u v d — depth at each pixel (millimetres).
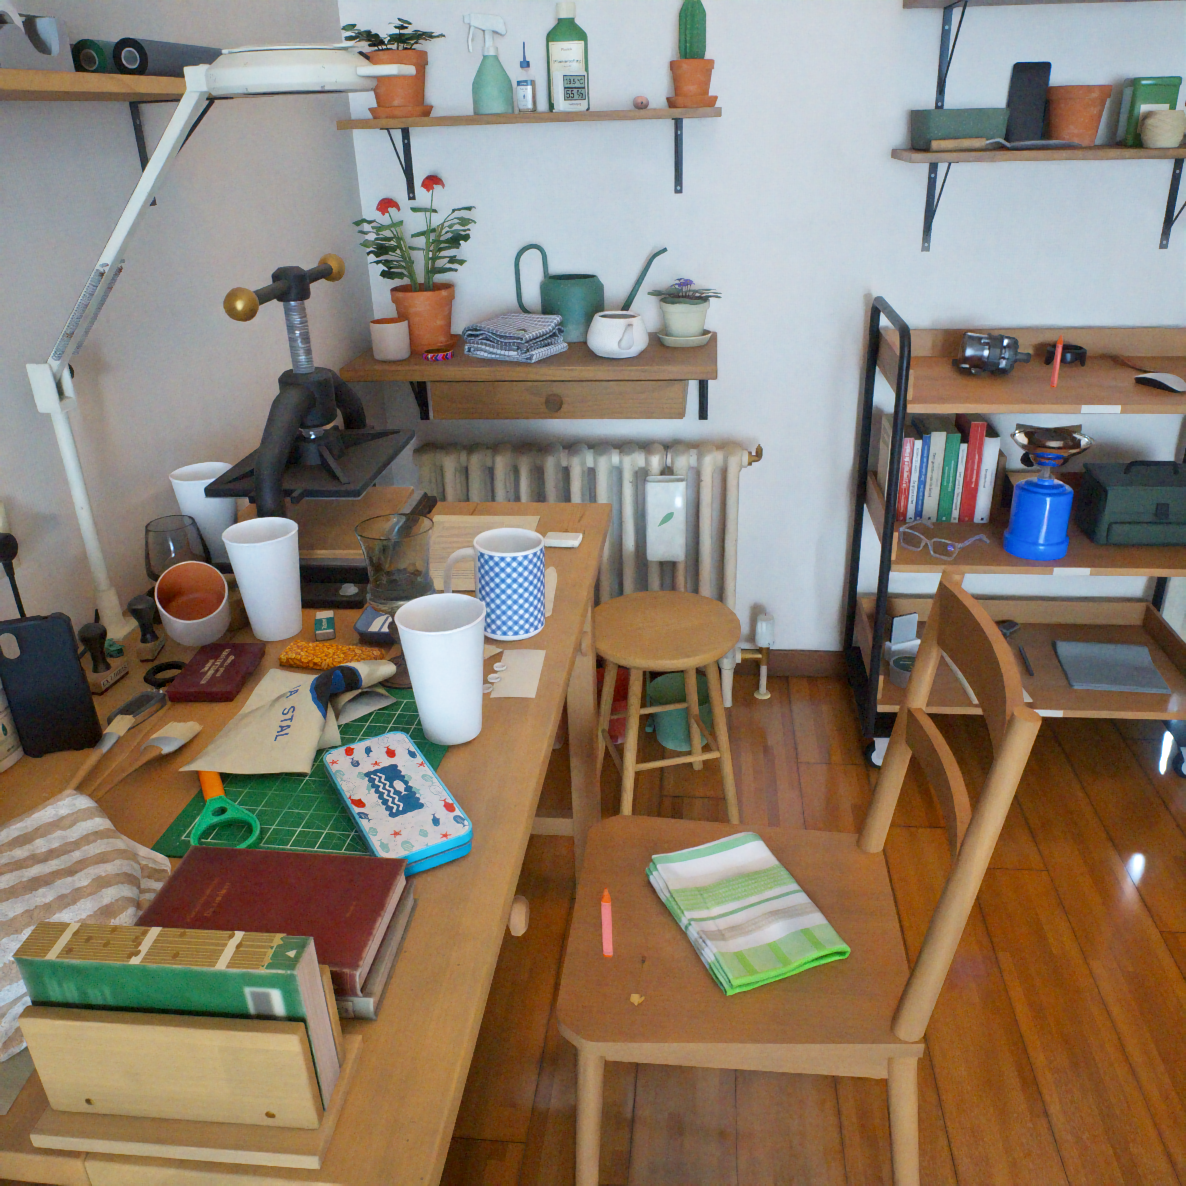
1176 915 1865
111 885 784
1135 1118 1493
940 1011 1686
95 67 1160
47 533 1237
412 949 791
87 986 621
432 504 1670
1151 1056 1590
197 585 1253
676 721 2358
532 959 1821
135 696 1130
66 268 1262
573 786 1835
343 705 1110
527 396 2108
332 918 759
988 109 1970
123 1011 621
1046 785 2235
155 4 1445
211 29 1609
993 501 2235
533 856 2076
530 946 1850
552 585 1386
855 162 2170
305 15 1976
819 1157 1456
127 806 969
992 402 1915
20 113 1168
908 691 1271
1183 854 2015
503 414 2130
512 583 1210
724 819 2165
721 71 2123
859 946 1214
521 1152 1478
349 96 2221
